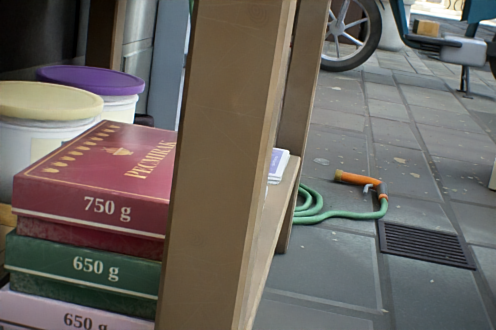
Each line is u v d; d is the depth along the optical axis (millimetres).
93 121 882
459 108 3504
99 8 1267
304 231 1490
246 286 451
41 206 520
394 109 3171
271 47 392
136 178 552
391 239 1523
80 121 850
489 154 2538
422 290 1282
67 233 527
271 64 395
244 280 436
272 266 1290
